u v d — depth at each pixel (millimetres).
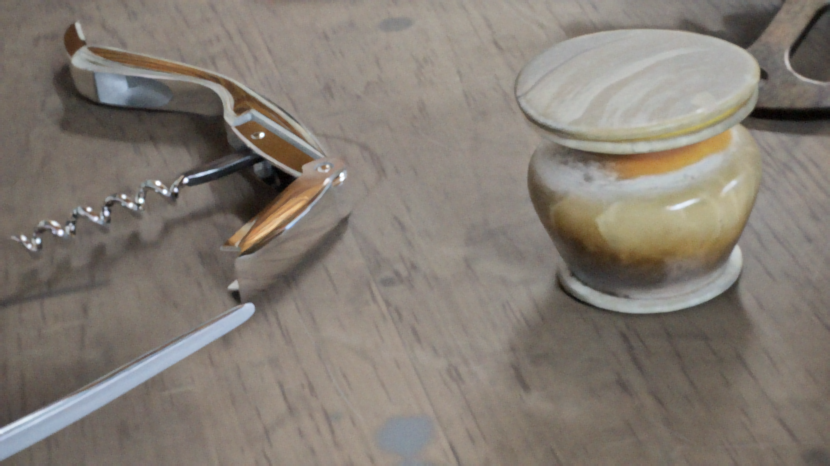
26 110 544
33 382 419
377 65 546
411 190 478
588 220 403
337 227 466
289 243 444
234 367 416
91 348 429
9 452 367
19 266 465
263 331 428
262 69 552
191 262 458
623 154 406
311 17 582
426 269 444
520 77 418
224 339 426
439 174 484
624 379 397
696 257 408
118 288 451
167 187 494
